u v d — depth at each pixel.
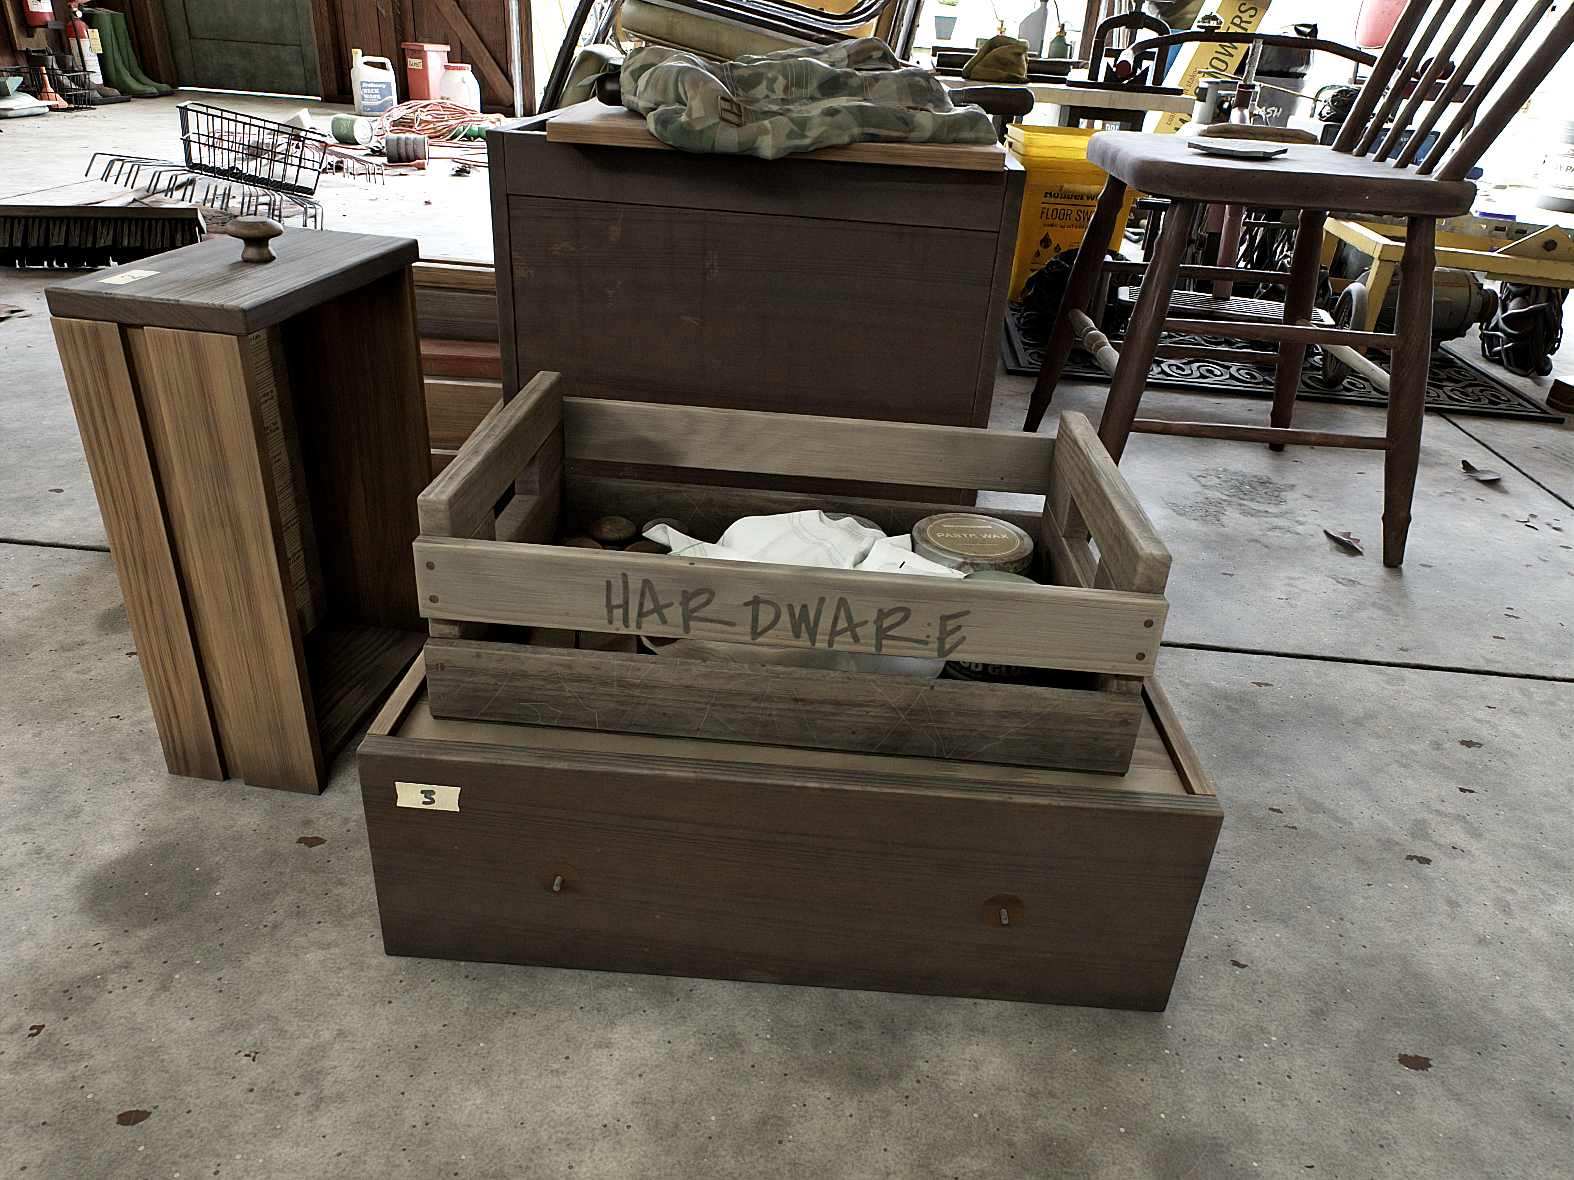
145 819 0.818
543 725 0.687
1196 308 1.966
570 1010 0.688
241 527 0.746
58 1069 0.629
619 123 1.082
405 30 5.531
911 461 0.893
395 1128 0.610
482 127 4.574
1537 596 1.312
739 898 0.682
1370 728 1.033
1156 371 2.052
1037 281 2.238
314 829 0.820
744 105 1.056
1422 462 1.718
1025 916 0.680
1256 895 0.820
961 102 1.336
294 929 0.732
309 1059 0.645
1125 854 0.655
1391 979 0.754
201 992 0.683
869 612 0.634
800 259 1.161
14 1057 0.634
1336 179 1.183
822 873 0.670
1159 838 0.649
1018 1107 0.646
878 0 1.626
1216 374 2.060
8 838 0.791
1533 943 0.794
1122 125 2.928
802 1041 0.678
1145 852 0.654
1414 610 1.258
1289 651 1.154
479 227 2.933
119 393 0.711
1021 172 1.102
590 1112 0.626
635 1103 0.633
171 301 0.676
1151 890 0.667
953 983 0.708
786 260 1.162
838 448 0.891
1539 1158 0.638
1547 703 1.093
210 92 5.691
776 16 1.608
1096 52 2.566
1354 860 0.863
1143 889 0.667
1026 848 0.656
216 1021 0.664
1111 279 2.166
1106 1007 0.713
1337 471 1.657
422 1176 0.586
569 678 0.665
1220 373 2.068
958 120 1.096
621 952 0.706
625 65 1.142
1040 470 0.891
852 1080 0.656
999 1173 0.609
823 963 0.704
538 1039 0.668
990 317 1.172
